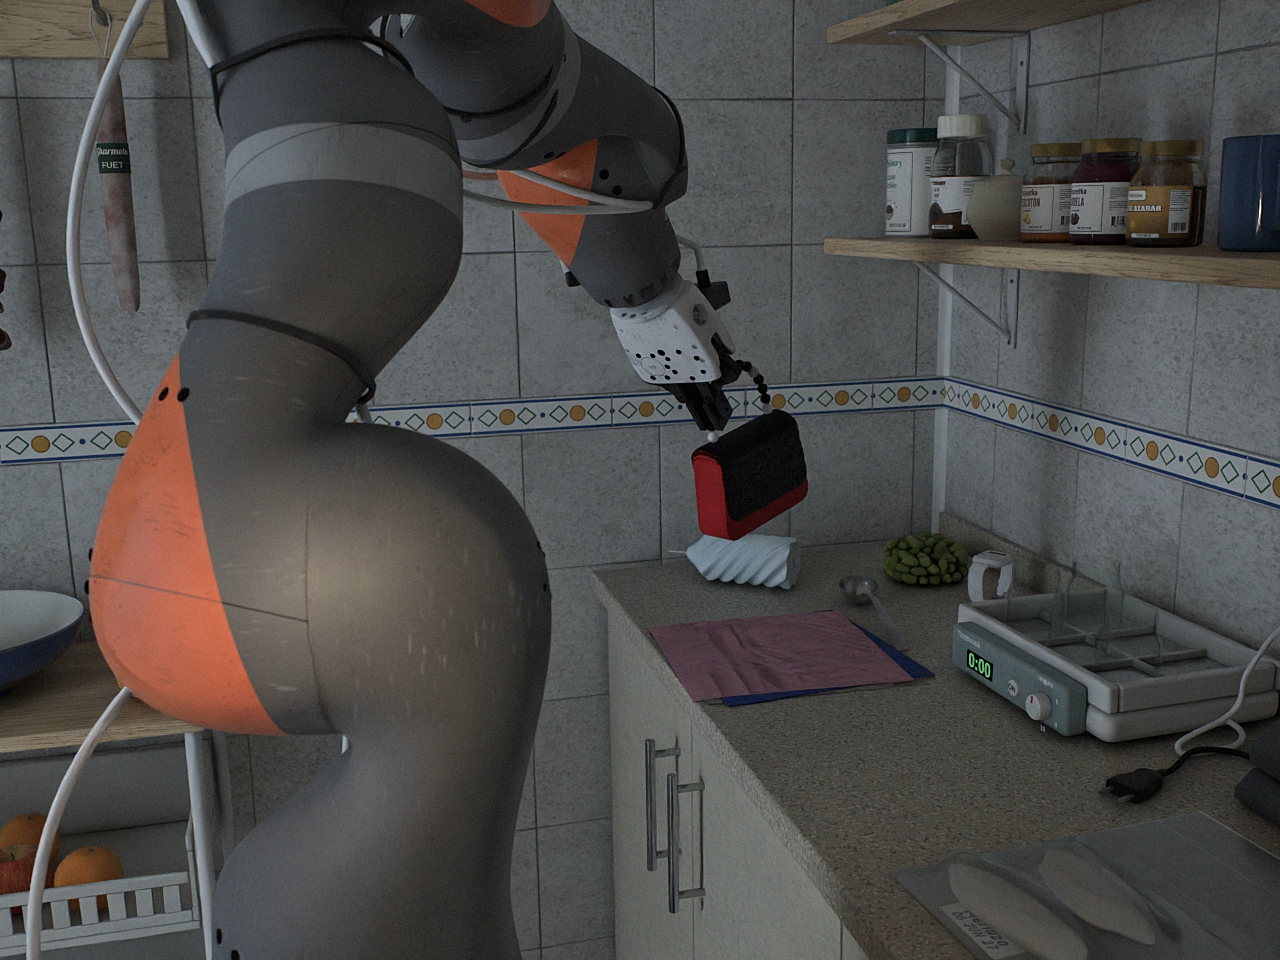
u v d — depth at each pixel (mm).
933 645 1471
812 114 1771
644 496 1823
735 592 1686
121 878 1498
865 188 1812
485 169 1676
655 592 1693
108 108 1487
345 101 685
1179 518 1400
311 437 657
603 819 1912
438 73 877
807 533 1899
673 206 1748
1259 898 929
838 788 1116
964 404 1848
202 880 1449
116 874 1489
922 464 1923
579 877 1921
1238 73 1265
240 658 620
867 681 1356
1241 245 1074
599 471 1799
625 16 1681
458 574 633
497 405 1743
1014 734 1222
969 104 1778
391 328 711
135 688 650
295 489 627
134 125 1562
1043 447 1655
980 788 1111
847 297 1839
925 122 1814
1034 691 1237
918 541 1721
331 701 635
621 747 1785
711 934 1396
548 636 694
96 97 769
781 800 1096
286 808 724
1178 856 991
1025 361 1682
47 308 1579
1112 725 1172
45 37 1502
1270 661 1222
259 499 624
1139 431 1456
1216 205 1308
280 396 655
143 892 1449
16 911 1478
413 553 624
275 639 615
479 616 640
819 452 1877
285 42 701
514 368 1739
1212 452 1338
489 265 1703
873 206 1820
